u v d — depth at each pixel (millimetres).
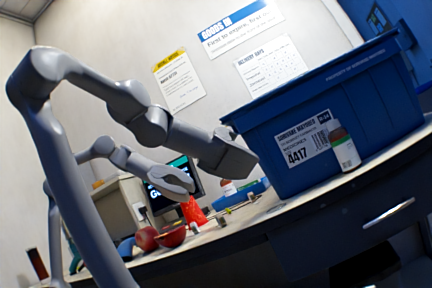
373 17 2777
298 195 642
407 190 482
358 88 602
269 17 1237
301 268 557
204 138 576
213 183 1347
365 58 583
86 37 1601
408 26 2080
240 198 1091
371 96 596
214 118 1338
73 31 1646
